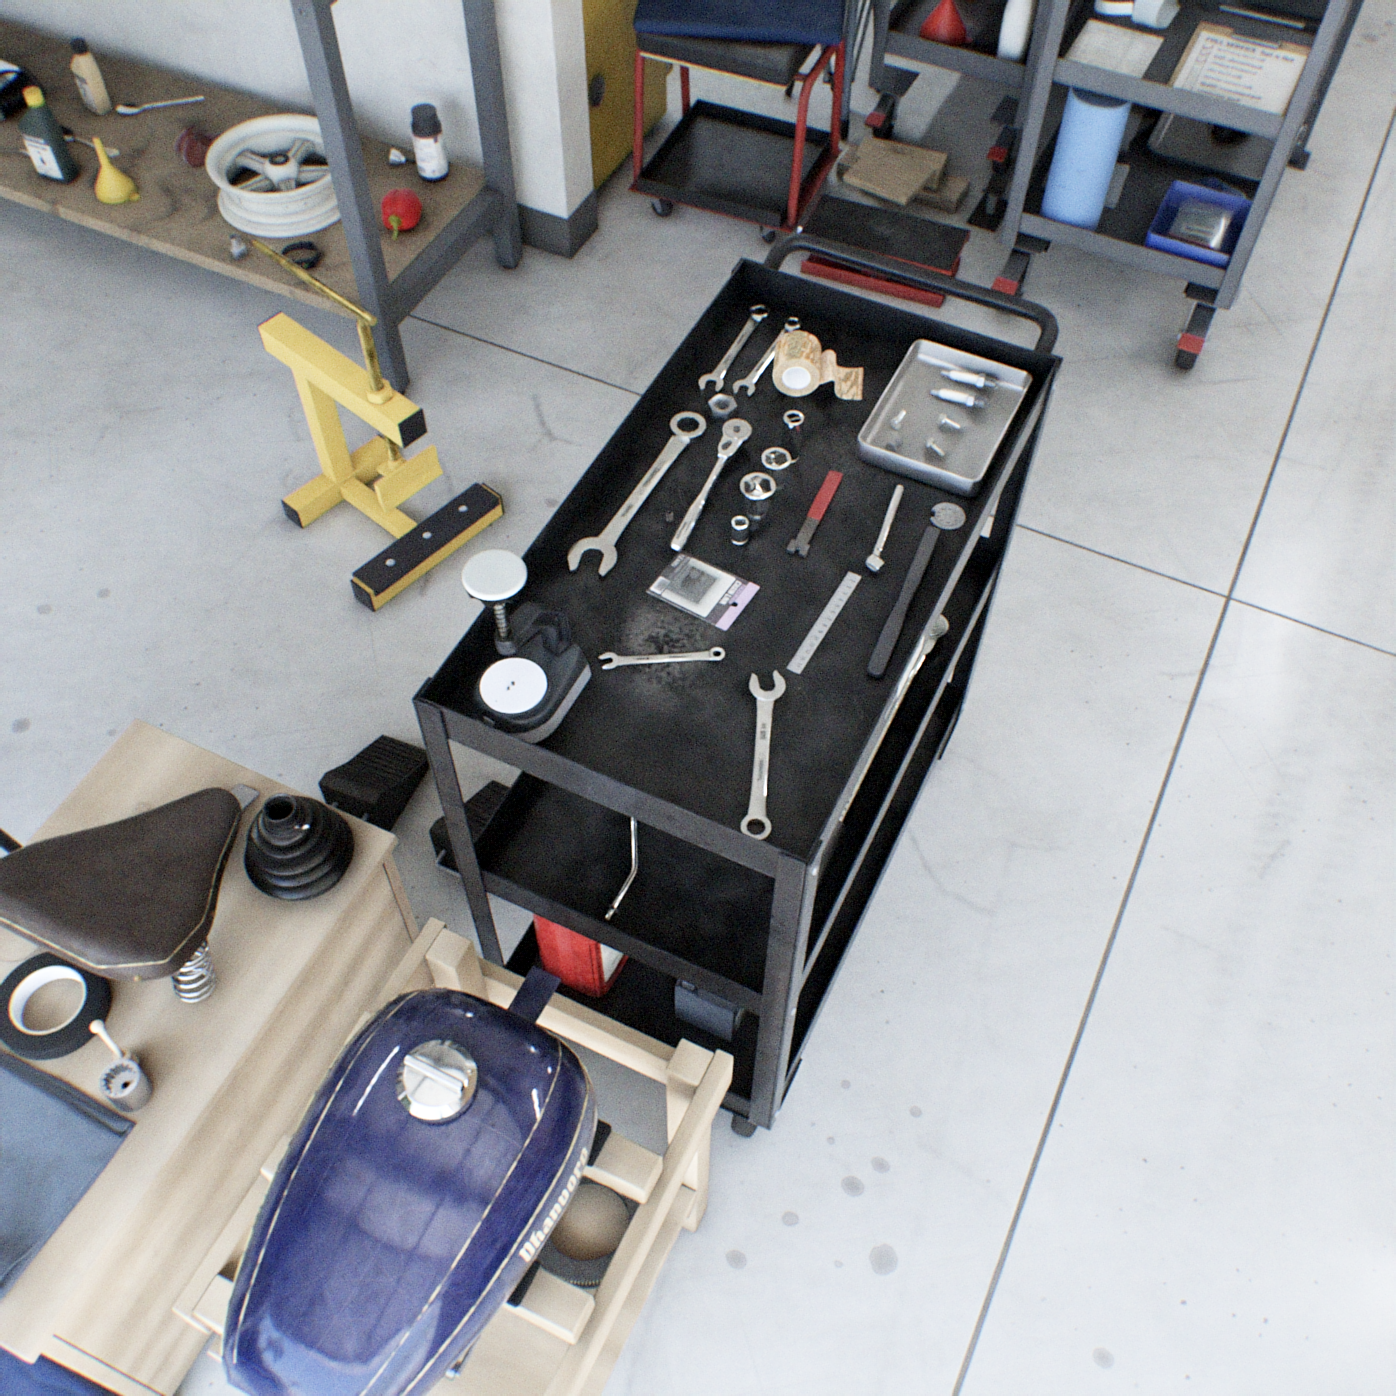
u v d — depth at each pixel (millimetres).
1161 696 2388
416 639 2435
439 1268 1116
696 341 1666
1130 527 2613
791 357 1608
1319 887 2179
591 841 1667
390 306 2623
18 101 2951
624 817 1687
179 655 2408
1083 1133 1949
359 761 2217
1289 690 2399
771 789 1334
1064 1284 1833
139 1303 1534
